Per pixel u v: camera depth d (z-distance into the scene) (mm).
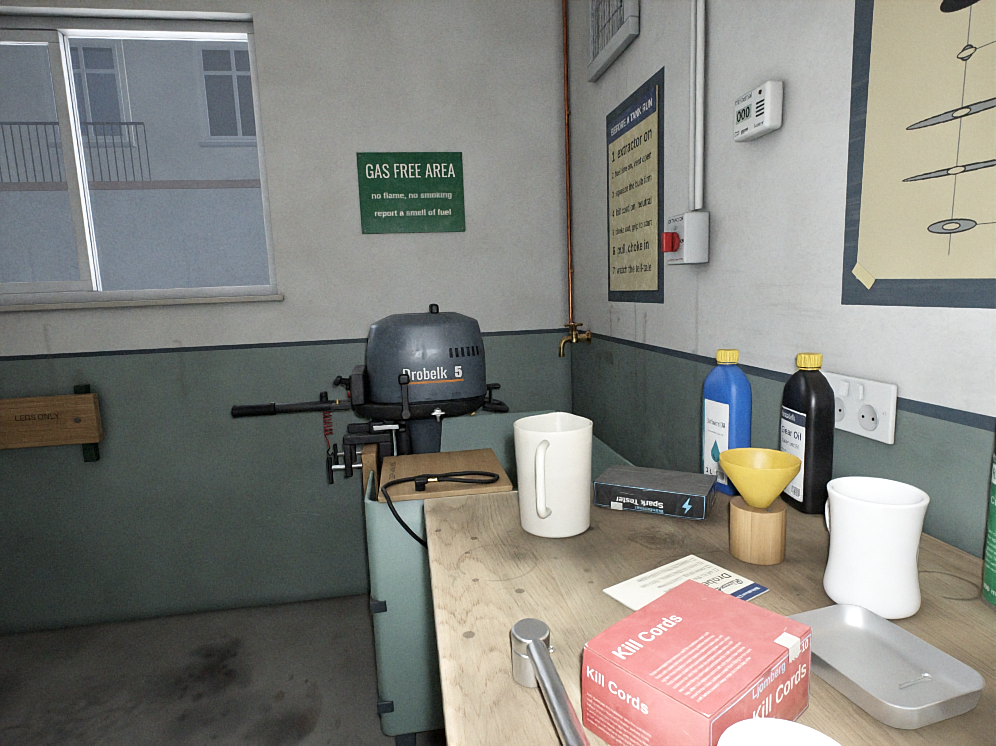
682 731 384
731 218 1211
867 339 873
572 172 2282
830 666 483
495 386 1843
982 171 686
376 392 1696
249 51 2181
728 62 1187
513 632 507
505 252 2358
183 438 2266
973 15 685
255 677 1945
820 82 937
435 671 1479
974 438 716
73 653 2119
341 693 1850
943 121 731
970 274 708
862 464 897
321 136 2194
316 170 2207
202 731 1711
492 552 768
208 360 2241
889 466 846
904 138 788
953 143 719
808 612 559
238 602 2386
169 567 2325
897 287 814
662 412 1598
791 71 1003
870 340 867
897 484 624
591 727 451
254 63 2189
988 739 430
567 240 2338
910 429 807
